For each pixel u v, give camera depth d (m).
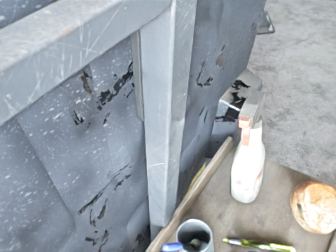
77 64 0.173
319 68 2.375
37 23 0.157
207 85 0.569
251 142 0.564
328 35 2.721
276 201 0.643
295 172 0.690
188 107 0.538
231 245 0.588
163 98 0.316
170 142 0.377
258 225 0.610
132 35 0.282
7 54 0.139
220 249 0.586
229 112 0.731
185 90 0.335
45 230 0.322
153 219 0.604
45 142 0.261
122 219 0.529
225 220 0.629
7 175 0.236
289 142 1.859
